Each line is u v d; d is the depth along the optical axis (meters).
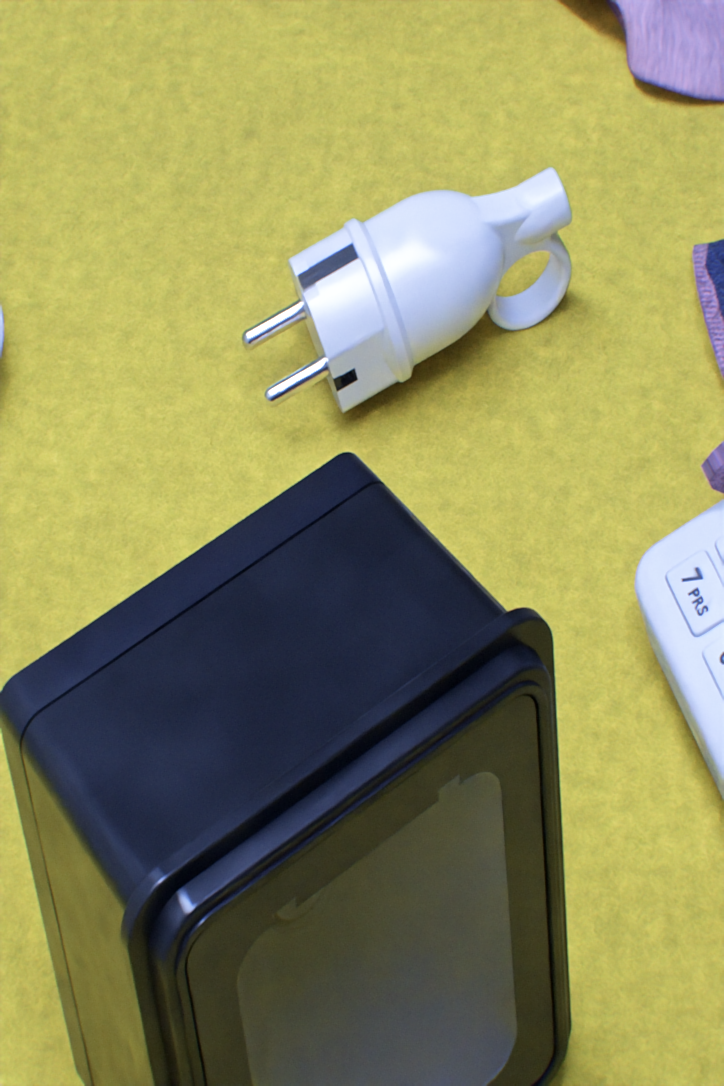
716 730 0.634
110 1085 0.582
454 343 0.741
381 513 0.559
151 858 0.506
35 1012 0.627
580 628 0.684
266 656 0.536
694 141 0.782
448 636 0.534
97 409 0.732
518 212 0.715
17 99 0.802
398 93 0.798
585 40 0.808
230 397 0.732
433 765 0.523
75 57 0.811
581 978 0.627
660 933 0.633
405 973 0.549
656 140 0.783
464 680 0.525
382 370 0.712
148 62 0.809
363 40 0.811
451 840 0.538
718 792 0.655
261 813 0.505
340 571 0.549
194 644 0.541
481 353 0.738
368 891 0.528
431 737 0.518
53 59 0.811
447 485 0.712
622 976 0.627
